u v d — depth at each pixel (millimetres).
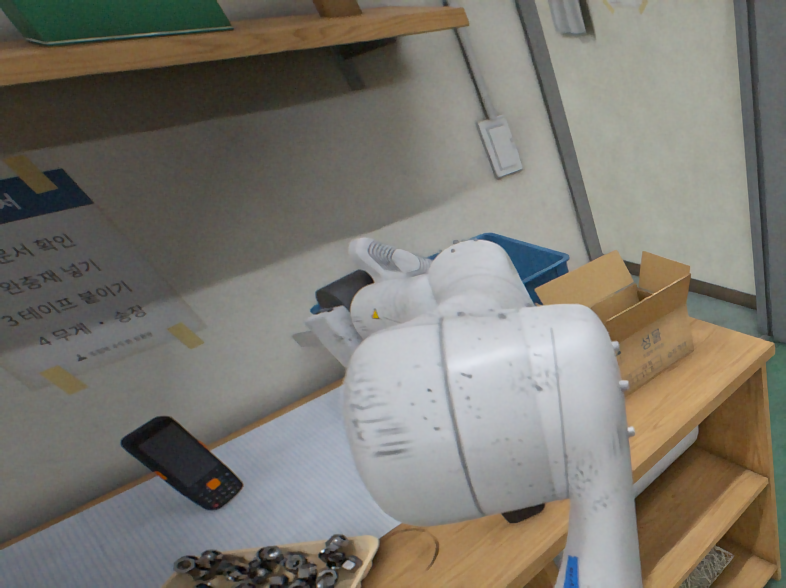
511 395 217
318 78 1009
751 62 1986
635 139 2740
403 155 1151
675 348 1106
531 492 237
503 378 218
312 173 1043
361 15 907
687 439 1369
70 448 921
